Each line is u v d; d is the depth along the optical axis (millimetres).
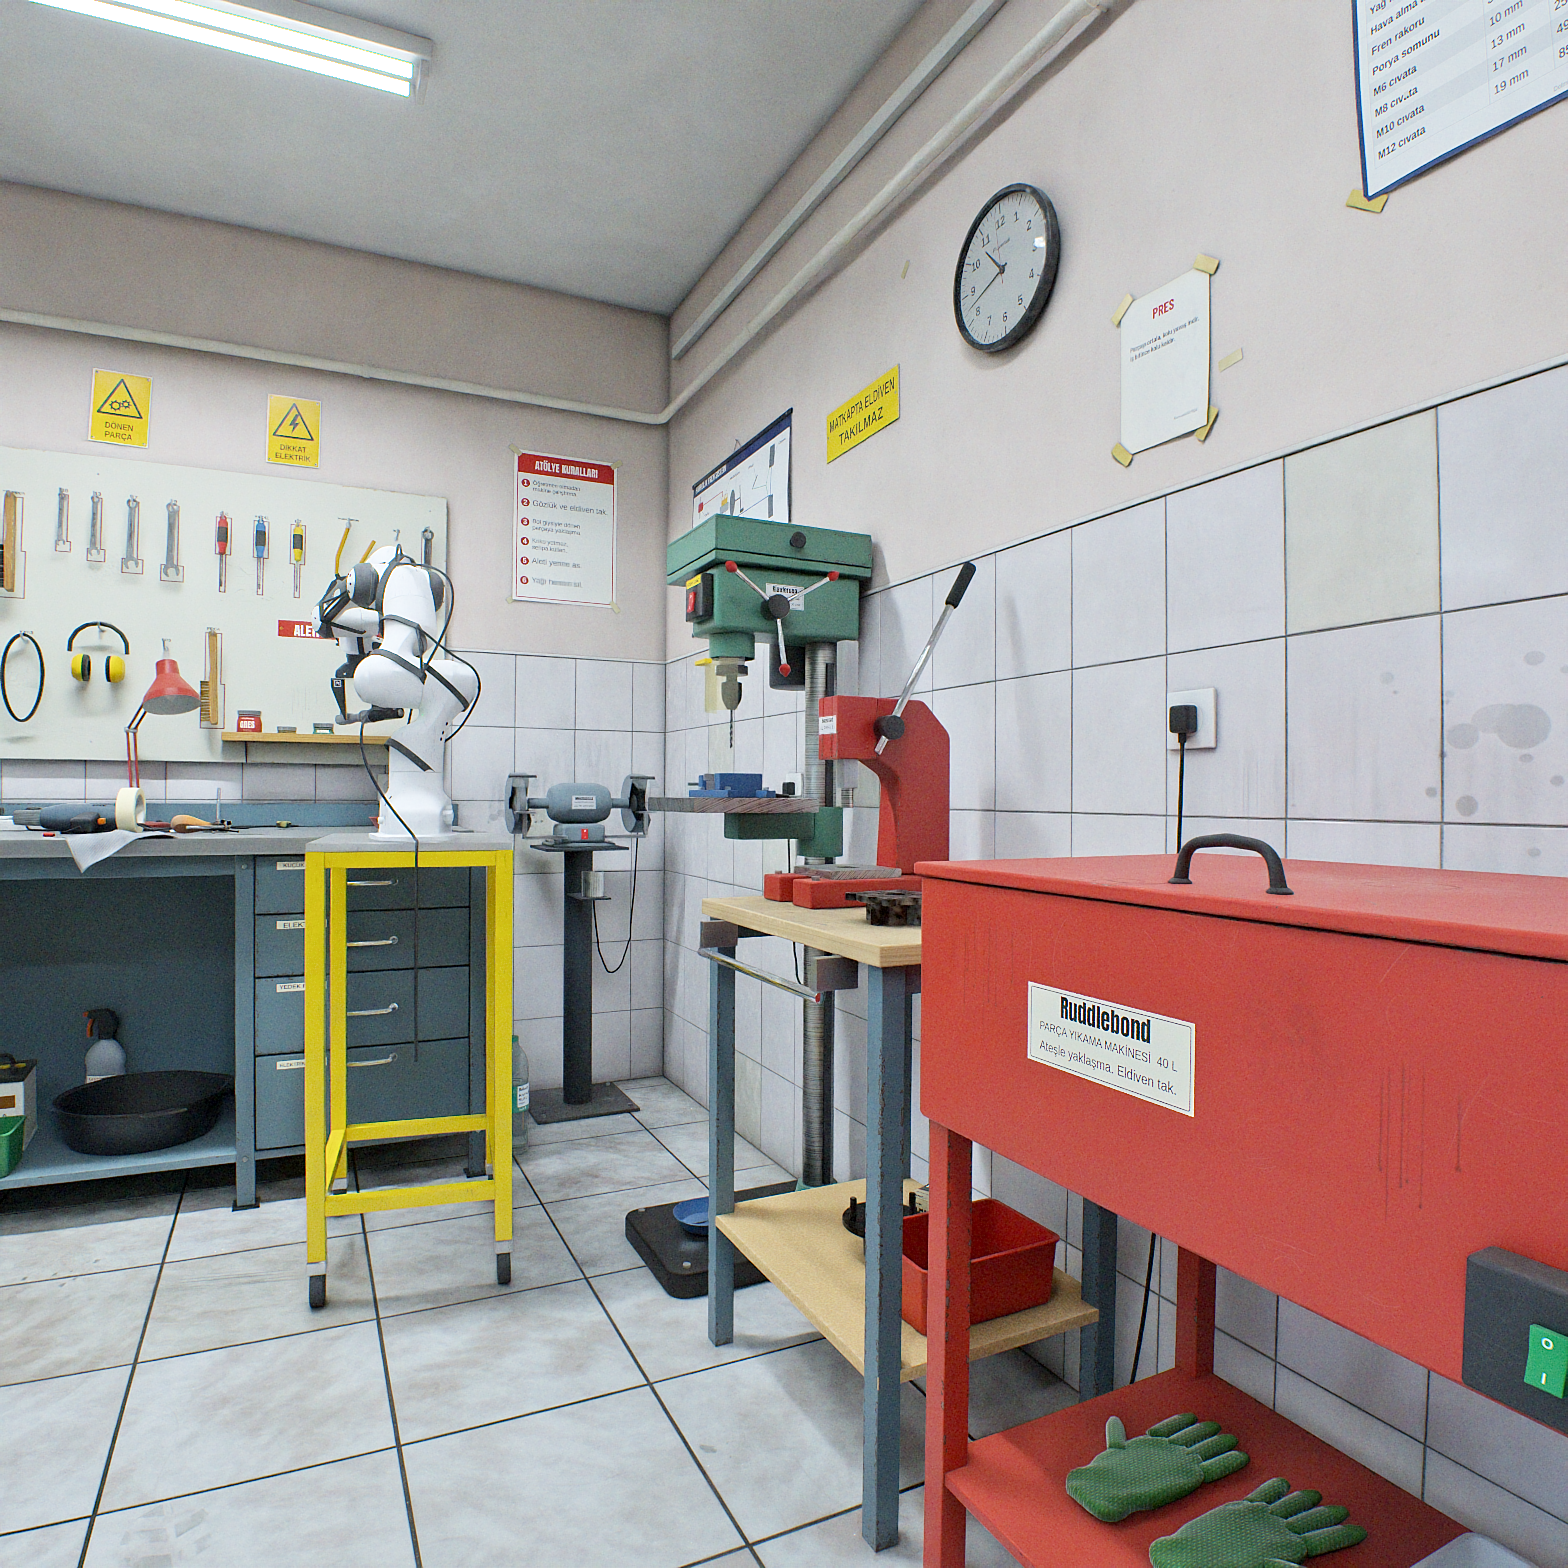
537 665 3232
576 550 3288
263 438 2873
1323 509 1218
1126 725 1517
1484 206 1036
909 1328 1352
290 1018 2307
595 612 3318
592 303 3316
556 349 3262
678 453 3338
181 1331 1725
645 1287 1933
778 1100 2598
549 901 3245
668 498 3424
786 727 2577
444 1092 2461
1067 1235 1616
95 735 2656
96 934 2575
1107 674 1554
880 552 2168
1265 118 1285
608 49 2161
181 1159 2216
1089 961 881
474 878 2498
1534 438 997
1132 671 1506
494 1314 1820
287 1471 1370
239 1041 2258
